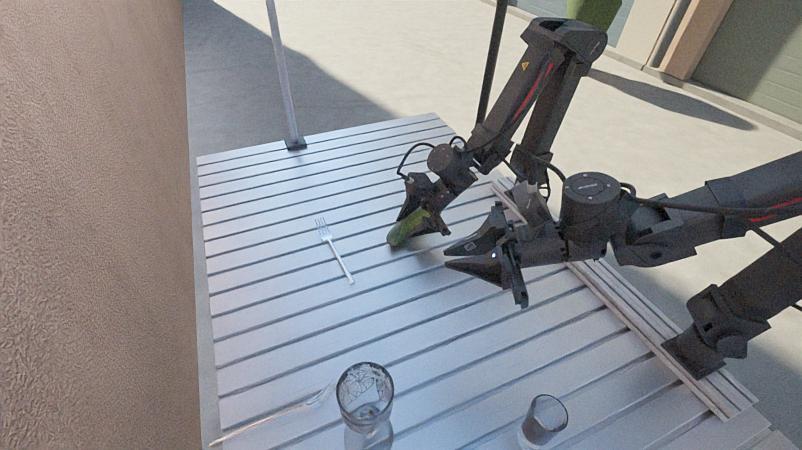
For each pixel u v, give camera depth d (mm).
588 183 448
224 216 926
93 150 1059
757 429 587
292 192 1011
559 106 753
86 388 731
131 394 900
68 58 1059
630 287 748
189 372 1363
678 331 677
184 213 1968
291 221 917
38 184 756
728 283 542
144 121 1676
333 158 1125
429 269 818
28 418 569
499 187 983
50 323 678
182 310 1480
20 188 696
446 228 787
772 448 568
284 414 581
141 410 927
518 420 602
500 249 481
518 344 700
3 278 595
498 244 508
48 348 655
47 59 935
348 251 848
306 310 738
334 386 632
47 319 672
